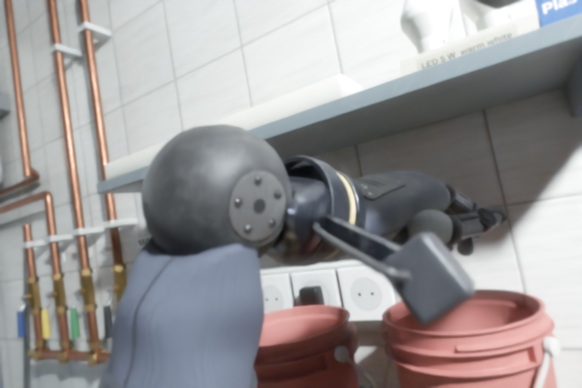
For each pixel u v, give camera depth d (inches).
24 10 48.11
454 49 16.05
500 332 13.65
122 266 34.92
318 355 16.09
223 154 6.25
